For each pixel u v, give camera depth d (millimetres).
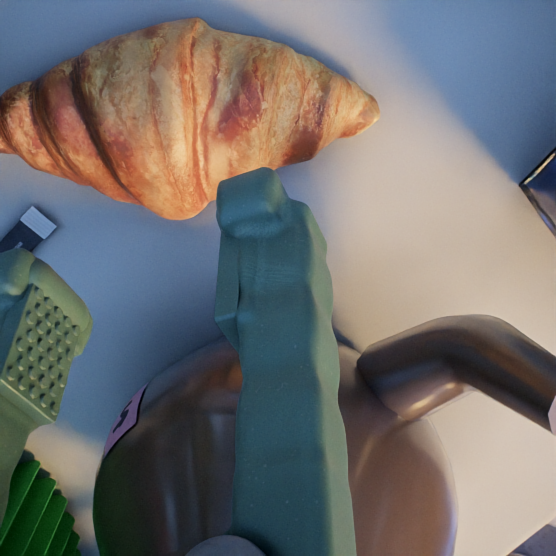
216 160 211
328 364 130
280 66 206
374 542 197
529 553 537
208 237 262
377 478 205
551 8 214
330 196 250
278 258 142
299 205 153
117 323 286
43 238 262
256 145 209
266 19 220
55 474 334
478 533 336
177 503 200
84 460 328
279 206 150
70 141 209
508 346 179
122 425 231
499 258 259
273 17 220
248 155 211
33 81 222
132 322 285
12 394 155
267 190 148
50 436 321
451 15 216
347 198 250
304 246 143
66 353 176
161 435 214
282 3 218
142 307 281
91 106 200
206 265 269
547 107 229
